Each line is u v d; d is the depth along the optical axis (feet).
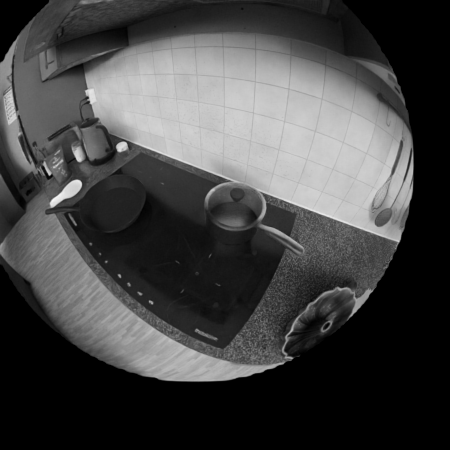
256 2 0.931
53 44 1.025
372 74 0.655
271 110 1.570
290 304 1.017
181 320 1.035
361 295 0.572
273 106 1.535
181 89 2.044
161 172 2.572
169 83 2.089
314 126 1.373
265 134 1.753
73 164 2.930
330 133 1.293
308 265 1.300
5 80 2.995
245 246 1.601
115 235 1.755
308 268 1.273
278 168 1.870
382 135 0.850
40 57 1.810
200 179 2.412
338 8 0.296
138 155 2.952
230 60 1.508
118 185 2.339
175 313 1.093
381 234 1.100
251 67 1.436
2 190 3.688
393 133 0.704
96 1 0.533
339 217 1.604
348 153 1.240
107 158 2.882
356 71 0.794
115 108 3.113
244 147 1.999
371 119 0.898
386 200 0.984
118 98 2.884
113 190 2.299
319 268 1.228
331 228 1.565
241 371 1.126
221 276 1.375
